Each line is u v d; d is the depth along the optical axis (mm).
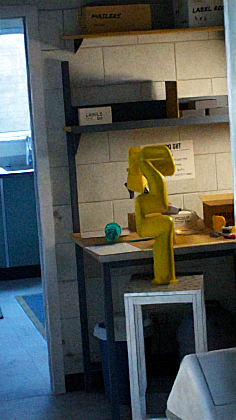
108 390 6021
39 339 7492
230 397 3608
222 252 5597
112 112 6116
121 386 5964
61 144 6110
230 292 6429
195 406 3613
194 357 3665
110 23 5820
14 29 9912
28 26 5985
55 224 6154
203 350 5161
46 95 6061
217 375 3644
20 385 6463
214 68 6255
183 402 3708
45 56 6036
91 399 6116
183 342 5974
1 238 9455
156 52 6170
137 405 5226
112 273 6258
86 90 6107
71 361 6264
